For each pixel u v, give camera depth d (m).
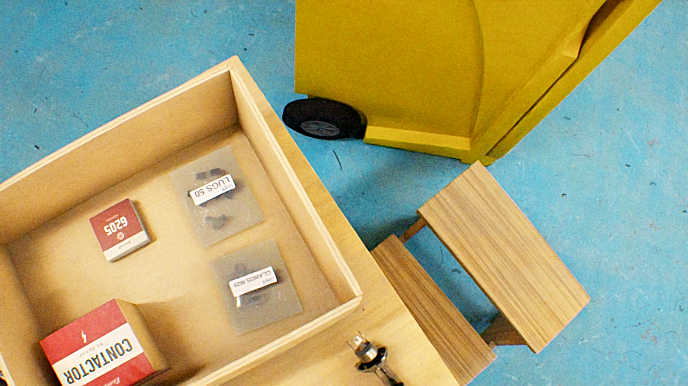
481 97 1.244
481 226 1.151
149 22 1.641
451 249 1.134
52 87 1.560
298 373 0.645
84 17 1.625
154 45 1.624
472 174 1.175
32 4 1.620
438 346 1.292
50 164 0.528
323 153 1.595
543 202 1.629
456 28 1.025
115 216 0.643
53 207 0.622
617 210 1.650
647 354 1.550
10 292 0.575
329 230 0.689
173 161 0.686
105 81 1.582
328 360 0.652
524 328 1.109
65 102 1.554
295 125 1.510
